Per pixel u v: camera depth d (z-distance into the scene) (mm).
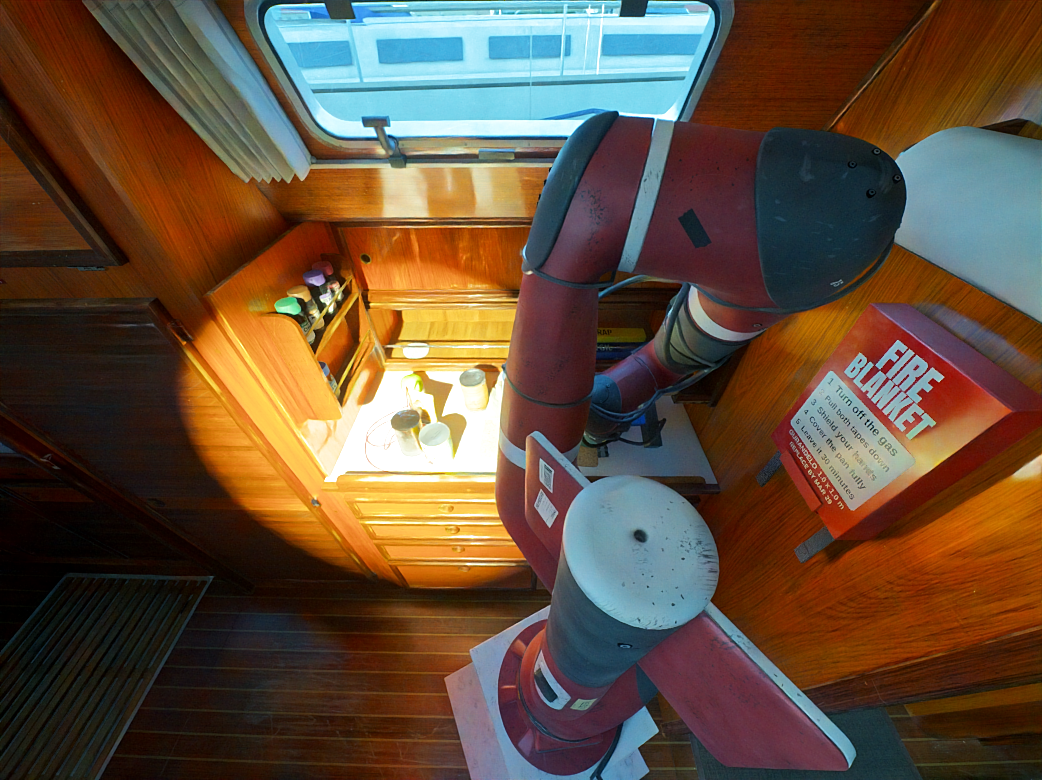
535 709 462
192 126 502
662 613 164
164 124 509
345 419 989
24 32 357
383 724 1228
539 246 272
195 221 562
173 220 526
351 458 954
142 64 428
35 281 547
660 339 506
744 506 789
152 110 491
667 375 593
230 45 438
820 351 587
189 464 873
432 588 1411
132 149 467
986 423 333
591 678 282
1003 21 351
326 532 1130
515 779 533
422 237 913
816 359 595
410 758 1167
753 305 287
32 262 505
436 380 1178
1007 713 973
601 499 204
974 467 375
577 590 186
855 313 523
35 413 751
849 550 530
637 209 232
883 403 433
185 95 463
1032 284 254
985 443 346
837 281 234
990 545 365
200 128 511
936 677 403
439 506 952
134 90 467
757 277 244
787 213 210
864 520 460
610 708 390
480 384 1004
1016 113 343
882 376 434
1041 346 329
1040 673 320
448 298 1000
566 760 541
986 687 361
